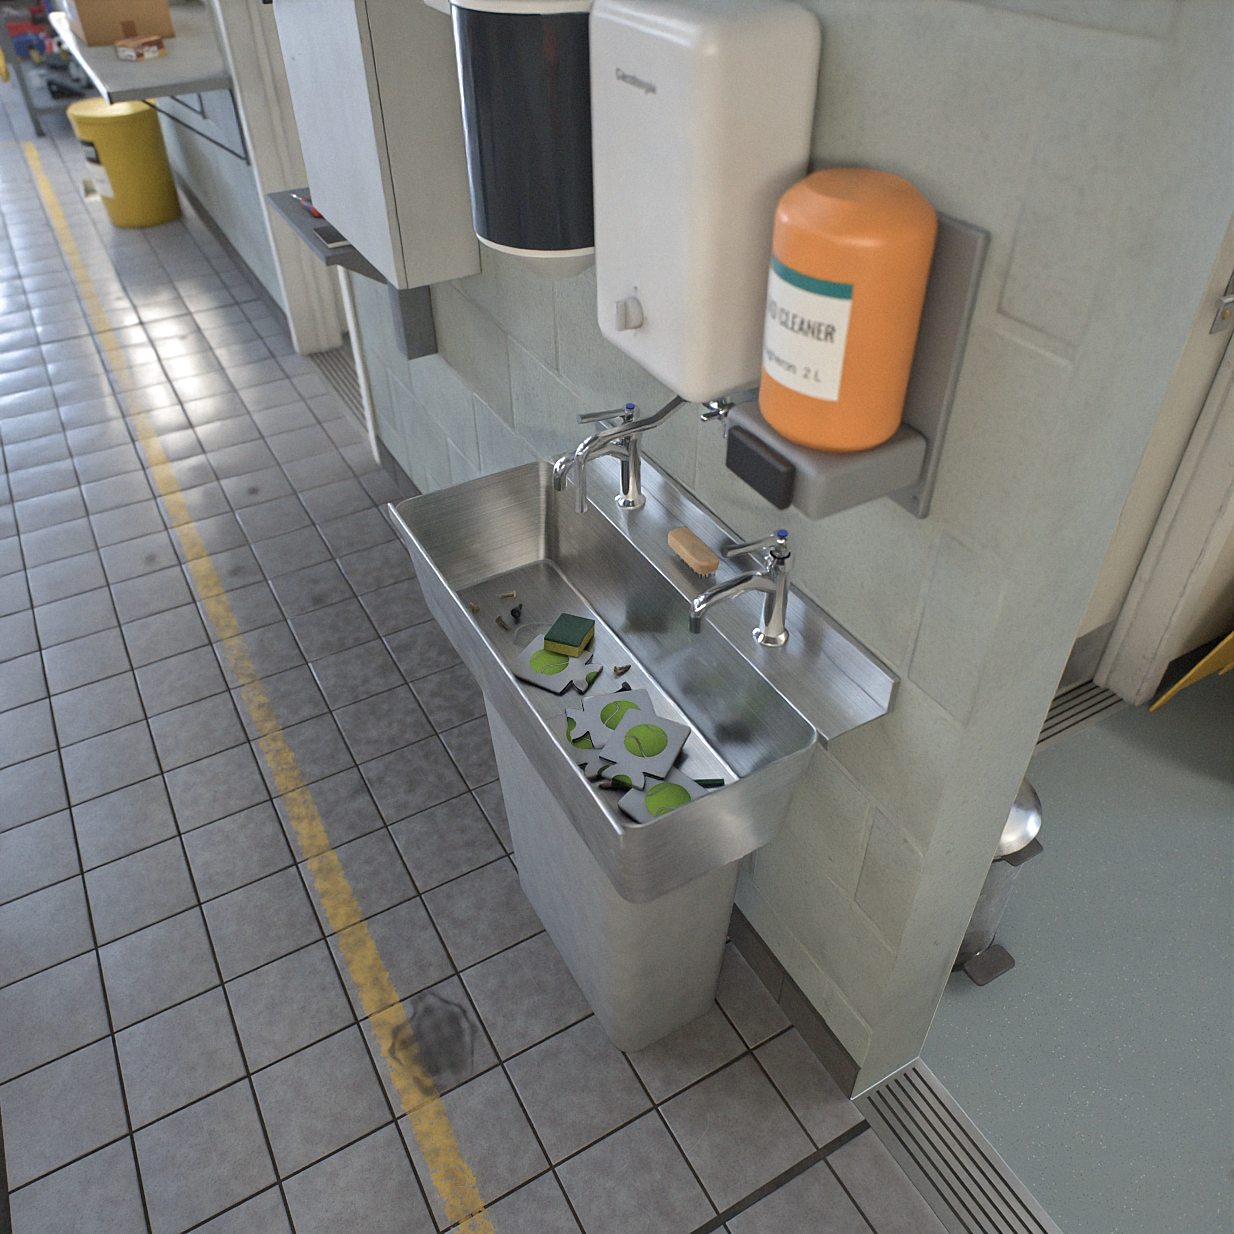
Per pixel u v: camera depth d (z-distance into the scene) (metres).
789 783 1.214
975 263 0.885
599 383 1.661
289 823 2.169
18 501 3.146
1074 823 2.146
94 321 4.173
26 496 3.165
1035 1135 1.659
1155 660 2.314
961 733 1.134
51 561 2.902
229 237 4.547
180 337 4.046
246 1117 1.695
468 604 1.683
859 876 1.439
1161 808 2.174
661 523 1.534
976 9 0.818
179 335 4.063
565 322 1.700
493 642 1.610
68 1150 1.658
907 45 0.888
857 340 0.894
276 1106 1.709
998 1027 1.802
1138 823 2.144
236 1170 1.631
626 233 1.124
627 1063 1.759
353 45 1.667
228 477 3.238
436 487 2.795
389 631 2.649
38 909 2.011
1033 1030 1.797
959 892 1.408
